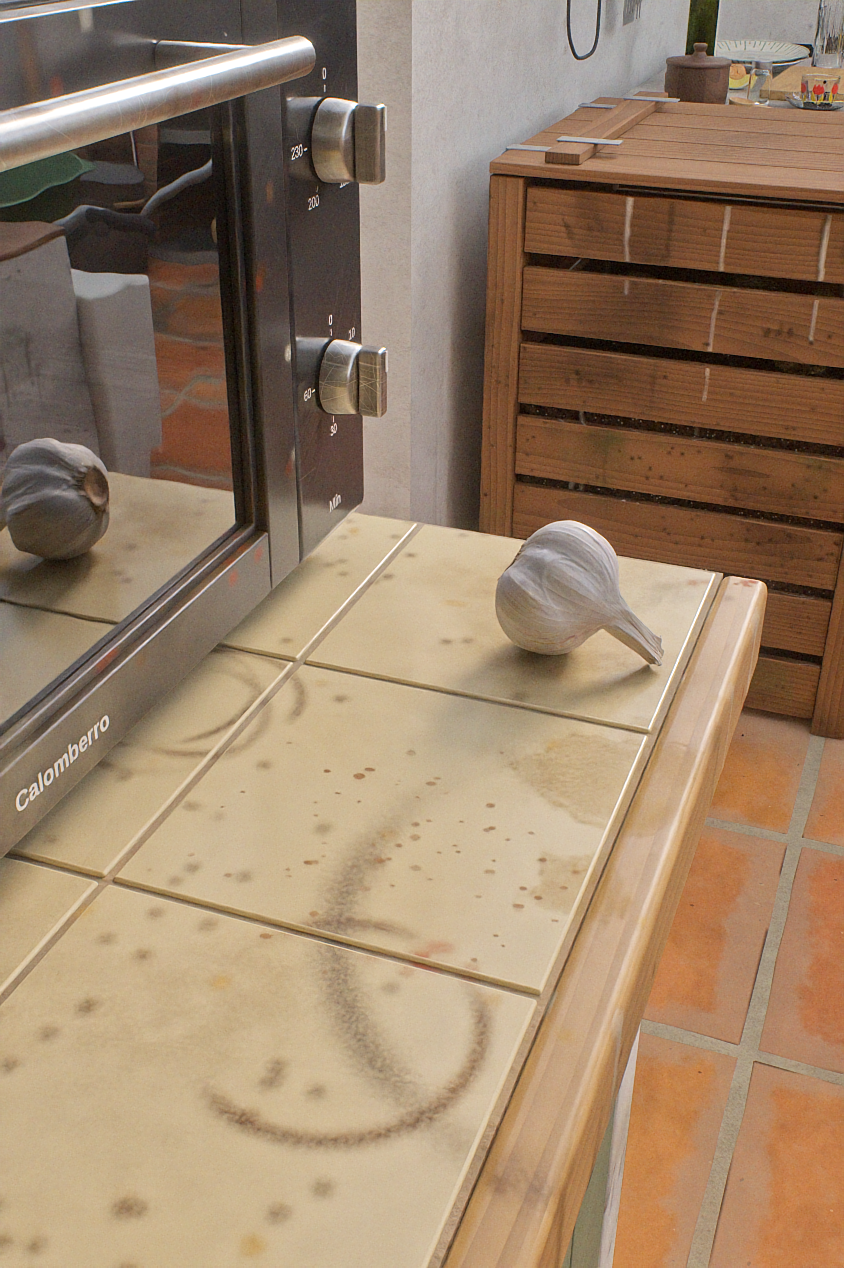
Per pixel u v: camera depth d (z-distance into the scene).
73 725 0.454
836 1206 1.405
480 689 0.559
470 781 0.504
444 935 0.433
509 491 2.139
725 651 0.587
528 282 1.985
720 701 0.554
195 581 0.525
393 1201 0.348
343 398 0.592
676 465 2.036
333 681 0.564
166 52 0.425
